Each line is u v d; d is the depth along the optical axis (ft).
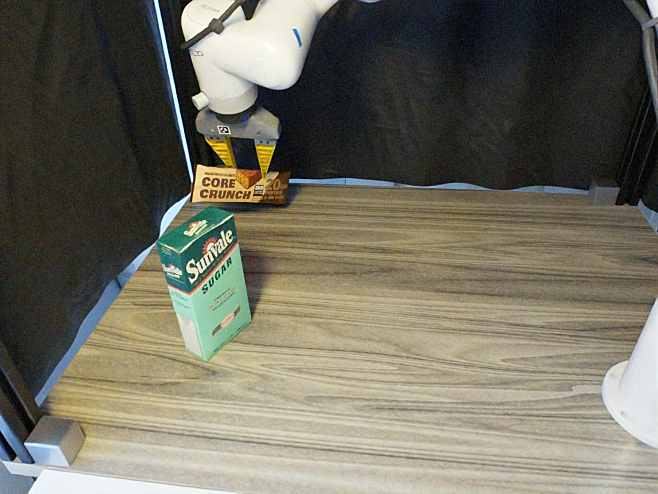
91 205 2.365
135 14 2.565
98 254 2.469
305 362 2.116
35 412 1.751
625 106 2.895
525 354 2.119
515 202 3.130
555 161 3.188
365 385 2.010
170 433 1.852
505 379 2.015
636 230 2.847
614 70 2.809
